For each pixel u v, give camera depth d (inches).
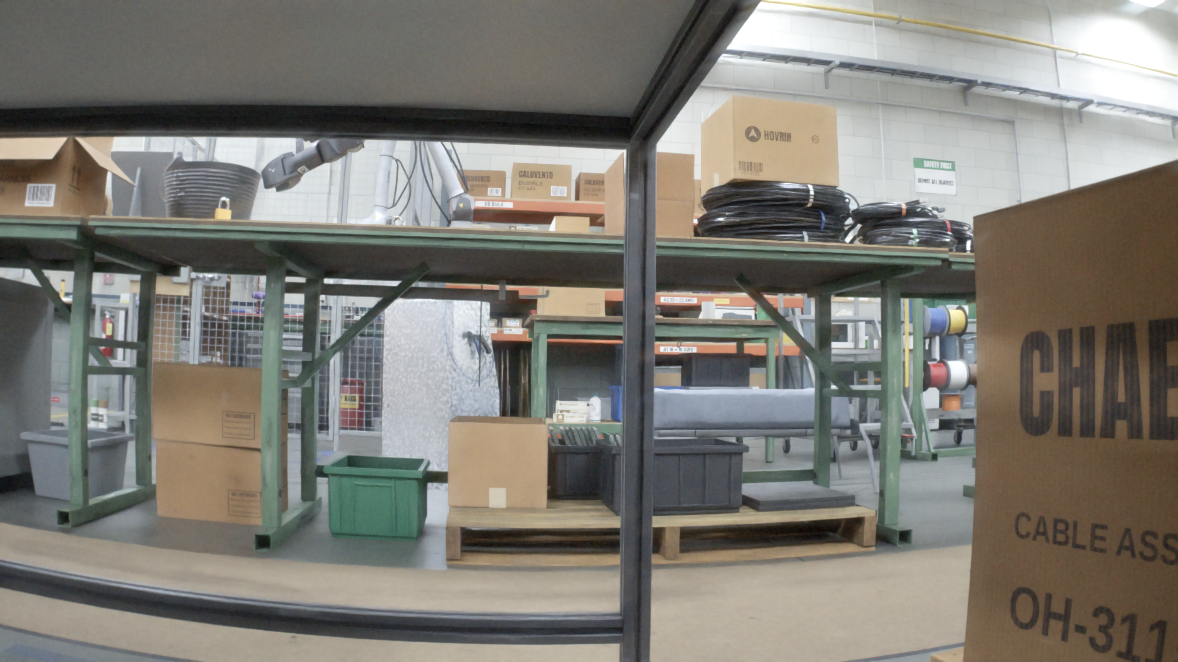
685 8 29.20
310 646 53.21
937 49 336.37
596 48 33.13
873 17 331.88
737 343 226.75
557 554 89.90
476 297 120.69
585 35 31.80
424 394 145.66
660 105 35.94
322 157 96.47
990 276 32.37
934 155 329.11
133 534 80.83
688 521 89.87
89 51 30.57
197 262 109.42
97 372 89.51
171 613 35.19
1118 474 24.75
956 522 107.66
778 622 64.61
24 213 79.15
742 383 207.64
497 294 121.26
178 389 96.10
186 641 49.75
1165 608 21.69
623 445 40.84
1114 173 346.11
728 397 144.08
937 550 89.50
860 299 314.55
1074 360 27.39
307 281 111.62
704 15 27.08
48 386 104.93
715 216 102.62
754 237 100.20
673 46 31.96
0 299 90.85
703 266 105.74
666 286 125.78
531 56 33.99
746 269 108.12
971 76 325.42
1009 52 343.40
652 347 40.82
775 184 102.25
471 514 91.40
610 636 38.62
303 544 88.25
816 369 123.55
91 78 33.79
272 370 88.60
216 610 35.92
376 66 34.74
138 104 38.08
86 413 85.01
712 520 90.33
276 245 87.71
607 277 118.70
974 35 341.04
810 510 95.55
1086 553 25.65
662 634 61.88
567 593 74.38
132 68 33.06
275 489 86.88
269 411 87.94
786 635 60.87
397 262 105.99
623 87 37.76
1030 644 27.53
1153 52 361.79
